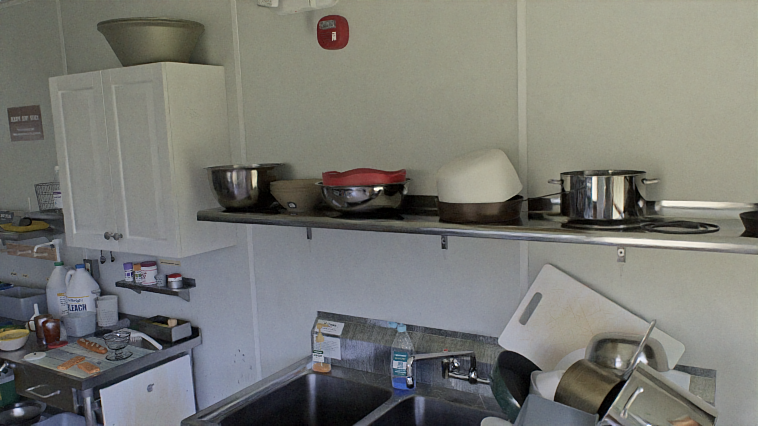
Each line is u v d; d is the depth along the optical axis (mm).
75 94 2730
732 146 1710
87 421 2529
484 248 2143
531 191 2028
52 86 2802
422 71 2177
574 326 1932
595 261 1949
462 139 2131
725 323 1779
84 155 2747
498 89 2040
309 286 2584
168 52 2472
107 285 3332
